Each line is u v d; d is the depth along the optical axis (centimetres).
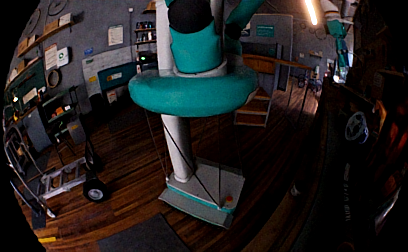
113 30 187.3
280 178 108.1
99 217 64.2
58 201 53.4
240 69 44.7
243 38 384.2
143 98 33.6
